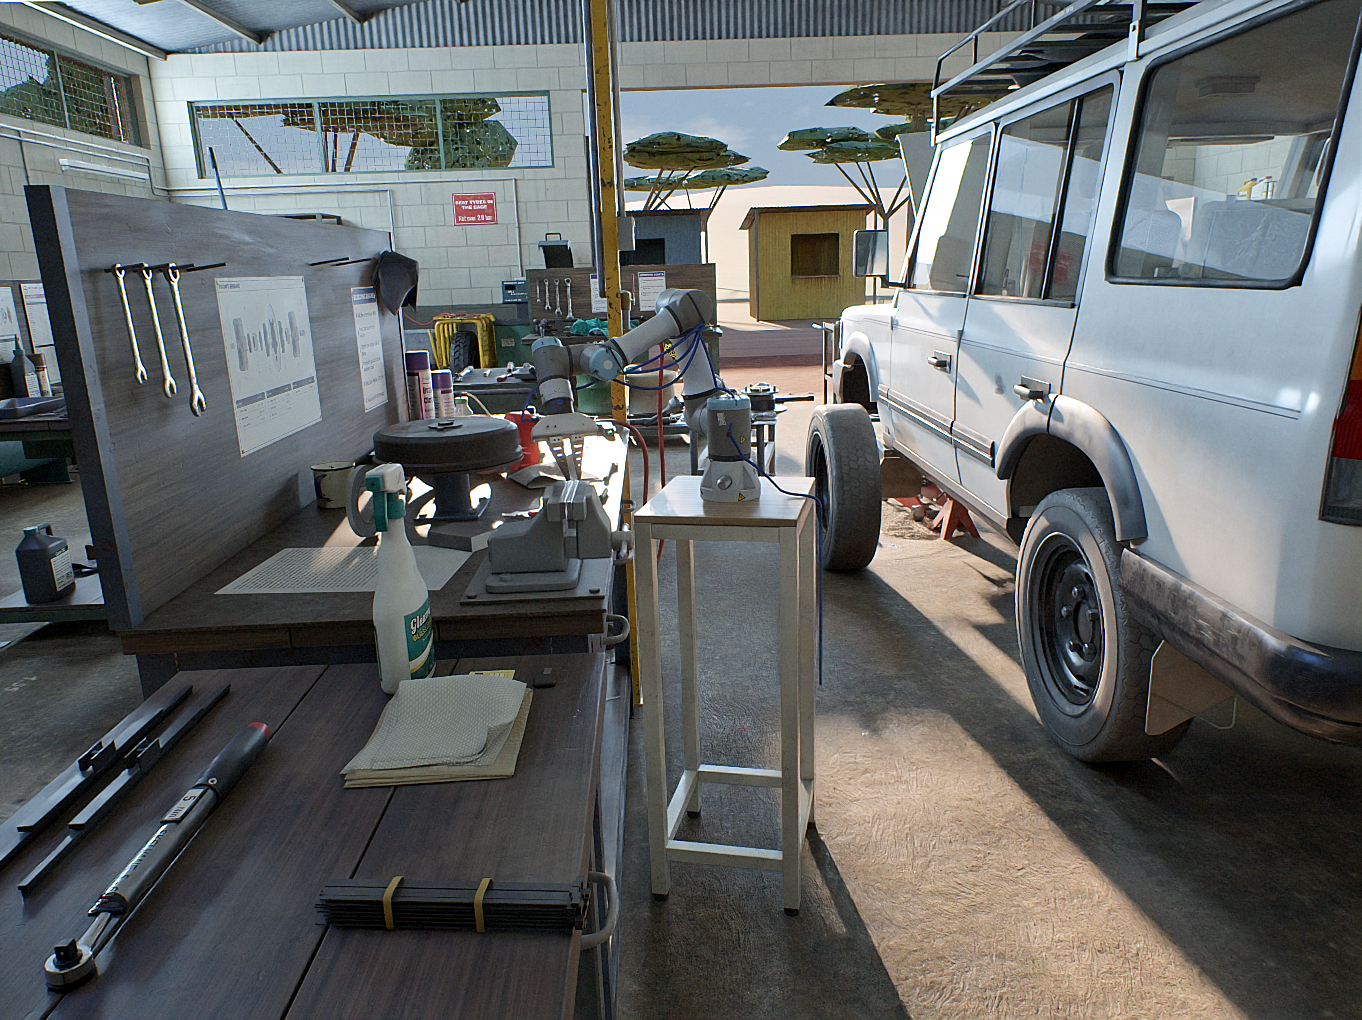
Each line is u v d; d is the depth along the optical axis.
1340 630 1.587
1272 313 1.705
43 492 6.608
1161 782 2.534
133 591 1.296
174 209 1.460
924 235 4.093
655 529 1.909
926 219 4.006
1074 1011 1.779
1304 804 2.412
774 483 1.988
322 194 9.380
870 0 9.215
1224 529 1.813
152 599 1.350
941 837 2.326
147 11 7.954
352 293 2.311
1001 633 3.569
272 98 9.174
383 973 0.695
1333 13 2.340
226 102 9.218
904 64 9.290
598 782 1.431
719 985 1.873
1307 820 2.344
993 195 3.206
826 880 2.180
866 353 4.709
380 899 0.734
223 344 1.607
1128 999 1.803
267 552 1.633
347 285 2.278
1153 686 2.205
